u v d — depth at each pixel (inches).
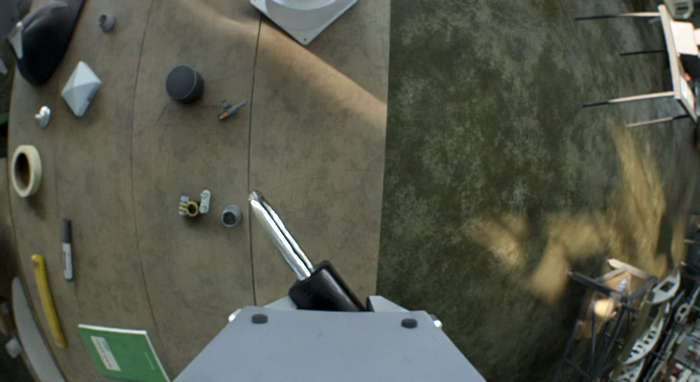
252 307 3.98
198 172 15.14
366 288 18.84
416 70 48.97
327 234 17.61
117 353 14.59
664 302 45.76
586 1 57.51
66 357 13.45
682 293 76.44
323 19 14.27
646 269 94.02
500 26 51.50
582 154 63.45
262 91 15.31
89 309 14.01
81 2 9.86
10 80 24.66
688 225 121.38
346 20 15.63
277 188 16.46
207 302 16.42
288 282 17.52
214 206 15.68
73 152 12.37
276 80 15.39
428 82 49.86
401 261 54.41
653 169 80.70
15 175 9.94
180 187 14.98
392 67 47.89
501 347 67.31
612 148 67.75
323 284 5.44
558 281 68.84
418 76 49.24
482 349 65.27
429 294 57.37
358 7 15.63
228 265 16.42
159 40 12.96
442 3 47.76
